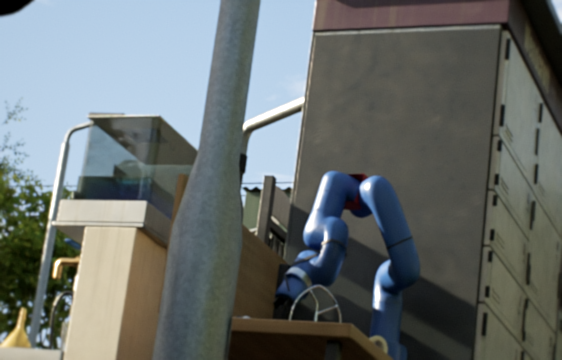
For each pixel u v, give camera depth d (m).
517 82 4.132
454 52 4.063
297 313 4.007
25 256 15.909
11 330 15.477
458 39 4.071
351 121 4.127
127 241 3.900
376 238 3.981
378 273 3.736
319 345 3.256
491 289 3.869
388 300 3.694
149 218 3.928
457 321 3.811
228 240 2.810
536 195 4.369
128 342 3.861
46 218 16.362
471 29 4.065
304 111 4.201
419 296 3.876
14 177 15.817
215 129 2.887
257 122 6.300
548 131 4.513
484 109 3.971
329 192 3.704
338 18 4.248
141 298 3.928
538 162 4.387
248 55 2.951
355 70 4.175
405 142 4.037
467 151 3.952
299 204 4.111
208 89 2.938
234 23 2.952
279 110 6.156
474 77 4.014
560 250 4.684
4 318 15.476
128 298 3.860
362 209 3.717
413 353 3.833
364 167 4.064
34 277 15.634
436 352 3.808
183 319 2.746
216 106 2.903
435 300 3.854
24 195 15.976
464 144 3.962
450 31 4.089
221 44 2.946
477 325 3.801
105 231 3.939
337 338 3.163
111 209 3.953
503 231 3.987
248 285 3.786
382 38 4.172
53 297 16.353
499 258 3.961
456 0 4.108
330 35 4.246
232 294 2.812
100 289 3.887
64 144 13.197
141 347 3.929
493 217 3.891
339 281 3.985
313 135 4.163
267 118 6.235
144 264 3.943
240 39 2.945
